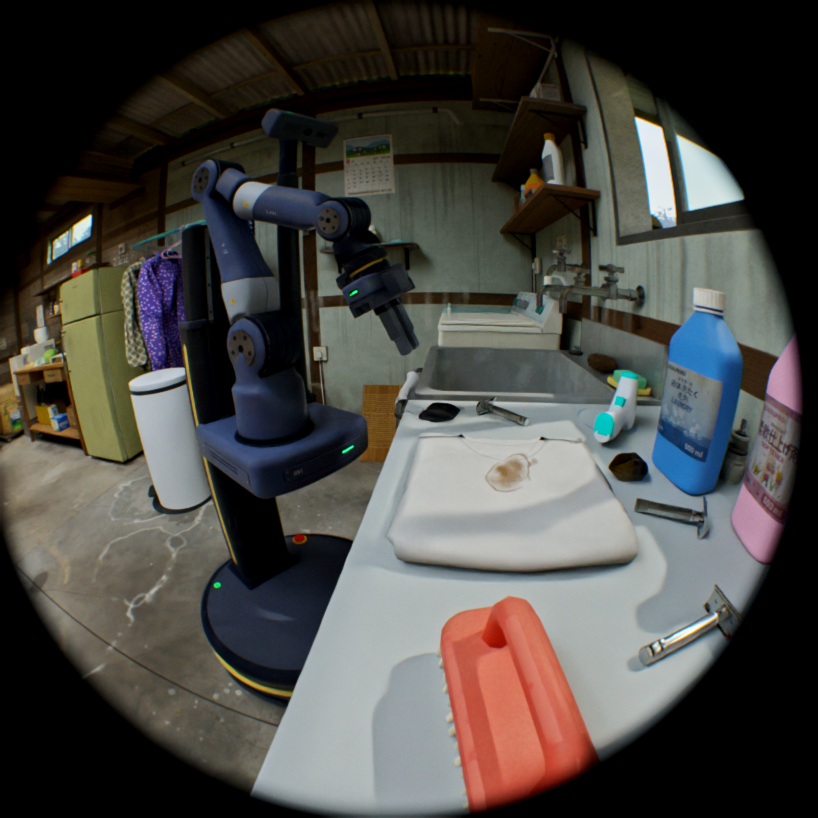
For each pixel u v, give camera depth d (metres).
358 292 0.497
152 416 1.476
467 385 1.227
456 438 0.488
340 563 1.018
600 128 0.695
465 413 0.608
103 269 1.741
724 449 0.282
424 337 2.125
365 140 1.774
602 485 0.333
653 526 0.278
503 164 1.420
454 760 0.116
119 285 1.925
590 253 1.001
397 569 0.272
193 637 0.924
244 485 0.617
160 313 1.734
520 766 0.084
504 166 1.448
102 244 2.237
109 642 0.785
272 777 0.102
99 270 1.707
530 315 1.469
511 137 1.080
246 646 0.696
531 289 1.932
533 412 0.600
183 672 0.774
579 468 0.378
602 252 0.905
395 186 1.858
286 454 0.604
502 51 0.922
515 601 0.137
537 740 0.095
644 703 0.118
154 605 1.022
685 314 0.520
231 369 0.776
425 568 0.272
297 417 0.655
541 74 0.961
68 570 1.053
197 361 0.715
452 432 0.533
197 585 1.172
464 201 1.830
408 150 1.769
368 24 1.095
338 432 0.688
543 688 0.092
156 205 2.072
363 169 1.842
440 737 0.132
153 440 1.511
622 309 0.819
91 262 2.309
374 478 2.020
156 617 0.969
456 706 0.123
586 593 0.222
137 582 1.116
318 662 0.185
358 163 1.832
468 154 1.723
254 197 0.522
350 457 0.719
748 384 0.342
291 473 0.611
